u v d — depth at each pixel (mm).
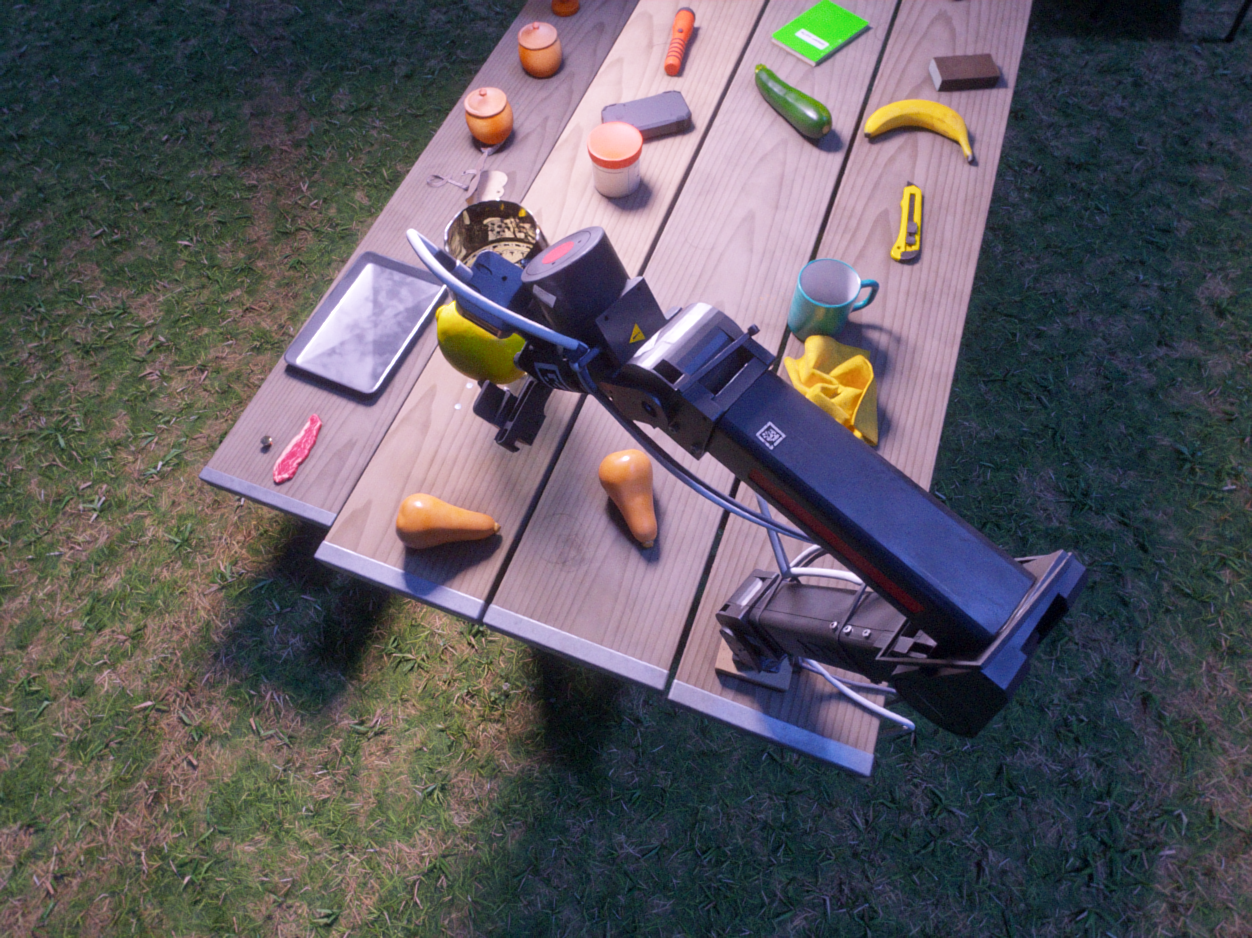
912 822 1351
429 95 2316
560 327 437
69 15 2582
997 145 1099
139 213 2131
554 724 1452
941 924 1279
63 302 1990
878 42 1217
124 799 1420
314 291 1974
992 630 348
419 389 942
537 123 1582
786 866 1327
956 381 1771
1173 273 1892
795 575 599
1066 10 2385
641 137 1028
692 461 881
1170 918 1270
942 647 386
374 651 1531
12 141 2293
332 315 1361
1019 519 1607
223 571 1623
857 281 891
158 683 1505
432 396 937
